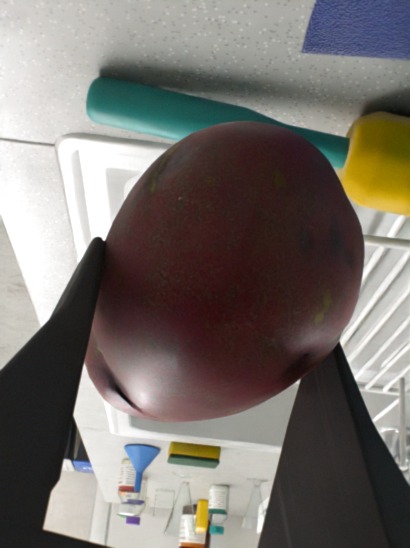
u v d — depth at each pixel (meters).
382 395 1.070
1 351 4.083
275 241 0.157
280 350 0.164
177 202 0.161
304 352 0.173
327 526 0.175
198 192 0.160
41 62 0.439
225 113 0.433
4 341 3.917
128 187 0.568
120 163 0.526
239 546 2.336
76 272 0.170
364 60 0.412
